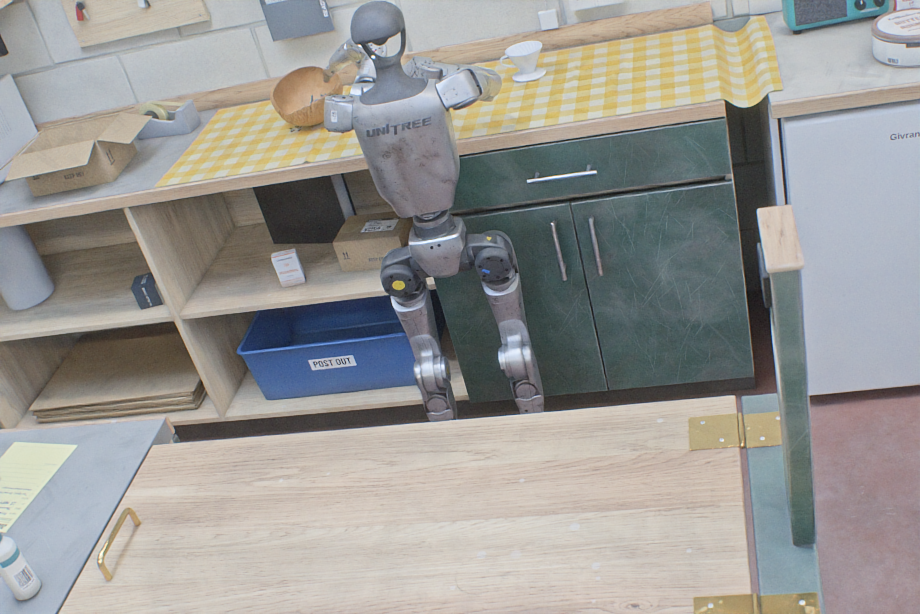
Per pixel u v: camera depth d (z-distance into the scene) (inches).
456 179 93.08
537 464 58.84
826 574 91.80
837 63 95.61
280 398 127.05
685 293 106.46
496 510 56.55
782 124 95.49
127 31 121.76
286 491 62.00
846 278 100.64
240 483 63.64
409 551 55.50
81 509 65.11
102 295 128.30
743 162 120.81
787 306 42.17
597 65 108.53
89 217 138.33
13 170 111.68
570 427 60.81
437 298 129.23
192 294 122.82
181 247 121.65
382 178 92.84
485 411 122.45
